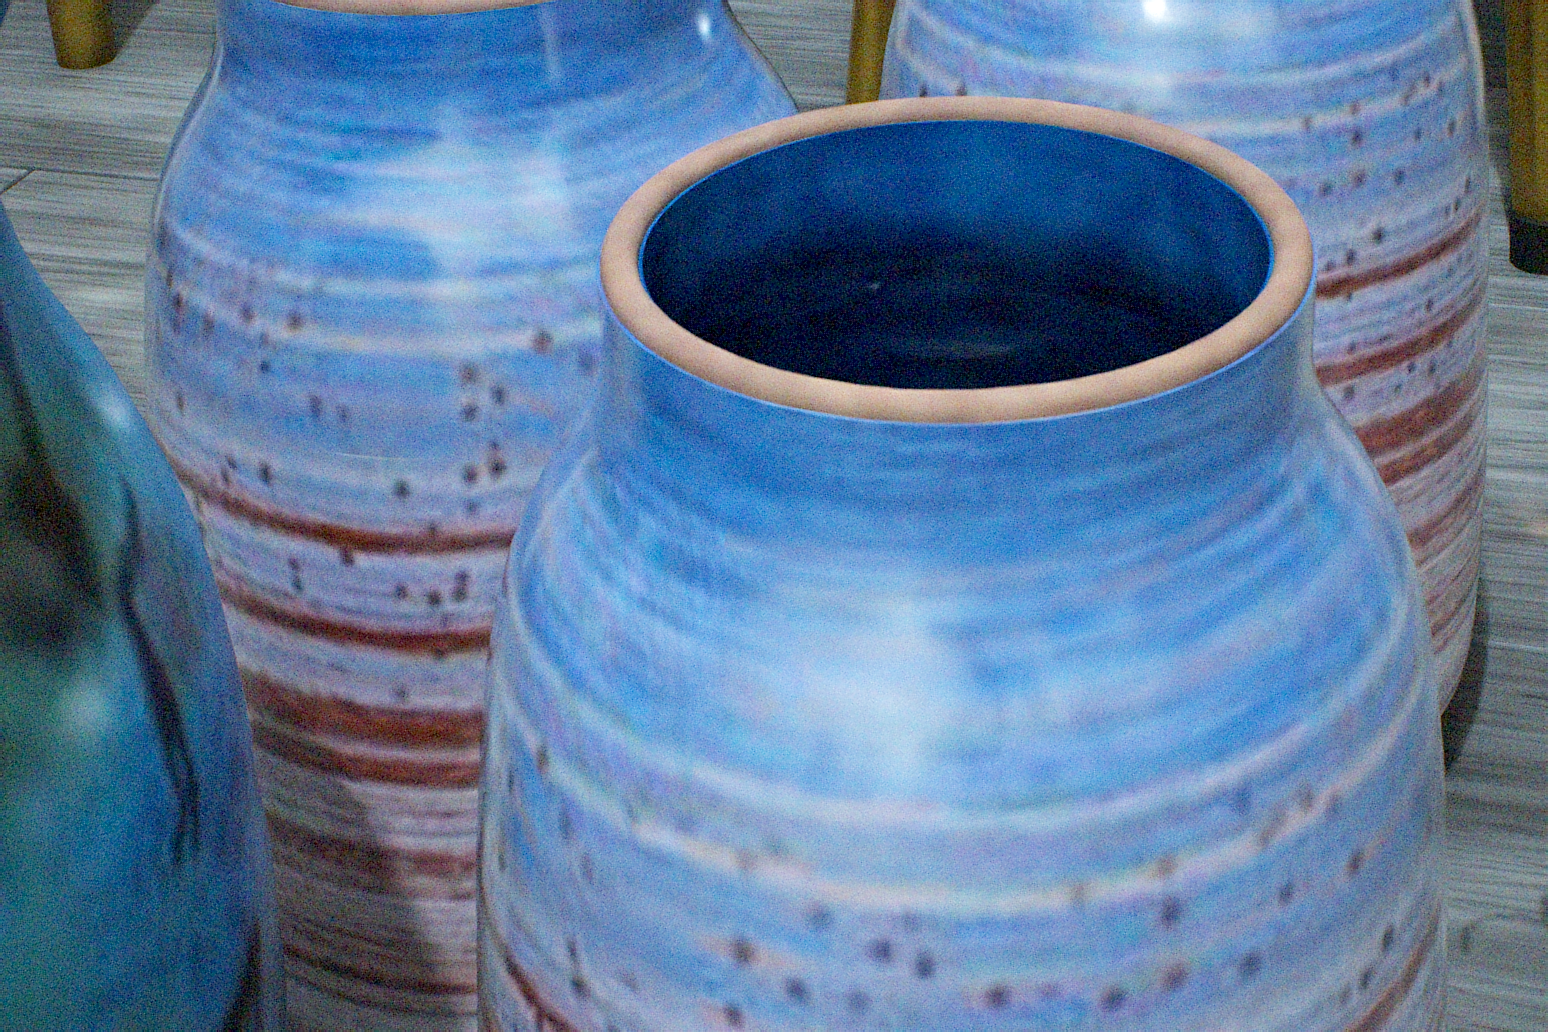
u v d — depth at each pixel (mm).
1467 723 580
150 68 1010
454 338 396
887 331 369
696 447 281
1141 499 274
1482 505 542
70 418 283
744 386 273
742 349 357
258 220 405
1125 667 273
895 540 272
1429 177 484
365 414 400
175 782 283
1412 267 487
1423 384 498
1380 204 477
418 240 396
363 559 409
